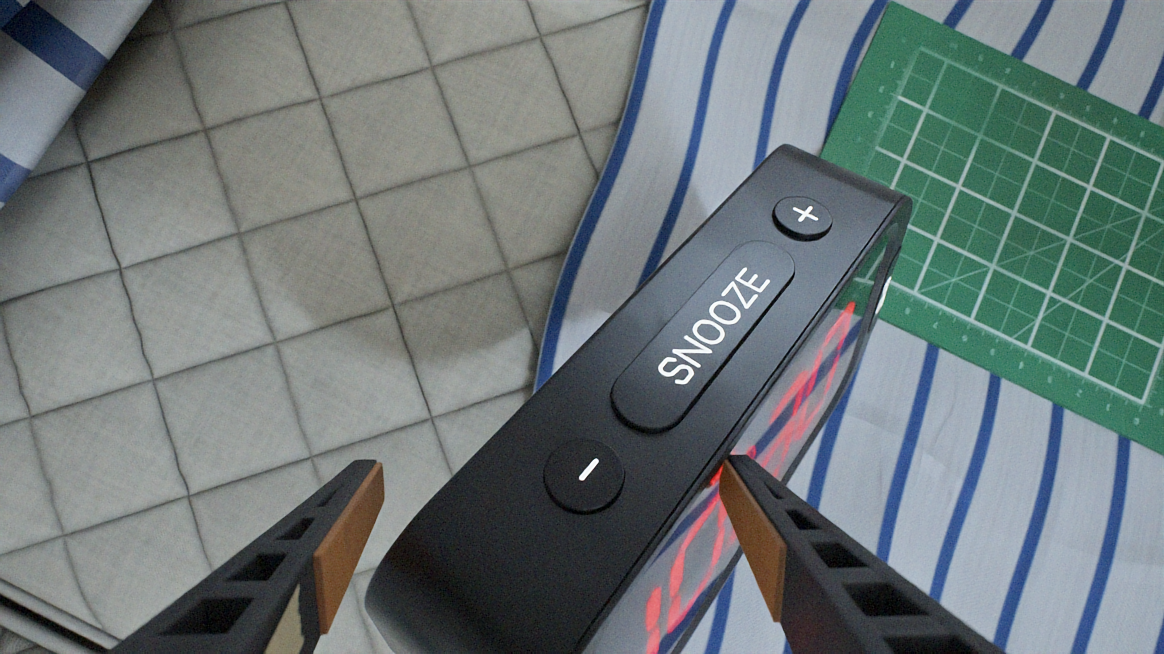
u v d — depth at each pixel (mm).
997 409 274
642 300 134
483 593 99
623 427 116
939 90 289
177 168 279
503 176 286
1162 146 289
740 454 122
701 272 140
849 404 271
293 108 286
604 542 103
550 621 96
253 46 287
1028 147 287
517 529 104
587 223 276
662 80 287
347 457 266
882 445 266
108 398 267
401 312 276
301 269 274
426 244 278
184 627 73
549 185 284
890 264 177
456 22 293
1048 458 272
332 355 270
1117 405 273
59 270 272
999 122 288
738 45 291
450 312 274
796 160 164
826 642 77
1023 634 261
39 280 271
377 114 285
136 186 277
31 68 237
